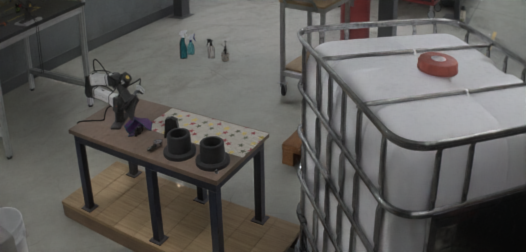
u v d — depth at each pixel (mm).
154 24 7526
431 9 7613
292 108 4995
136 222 3293
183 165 2821
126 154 3011
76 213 3437
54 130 4677
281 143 4416
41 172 4032
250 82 5553
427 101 2009
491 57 6281
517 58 2384
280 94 5277
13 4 4983
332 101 2291
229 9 8103
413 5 8379
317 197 2635
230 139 3063
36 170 4058
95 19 6612
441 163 1745
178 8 7726
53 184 3881
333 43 2607
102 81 3216
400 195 1782
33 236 3313
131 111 3141
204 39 6836
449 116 1894
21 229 2803
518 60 2381
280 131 4600
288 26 7270
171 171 2862
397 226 1826
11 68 5524
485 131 1821
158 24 7516
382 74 2267
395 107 1966
